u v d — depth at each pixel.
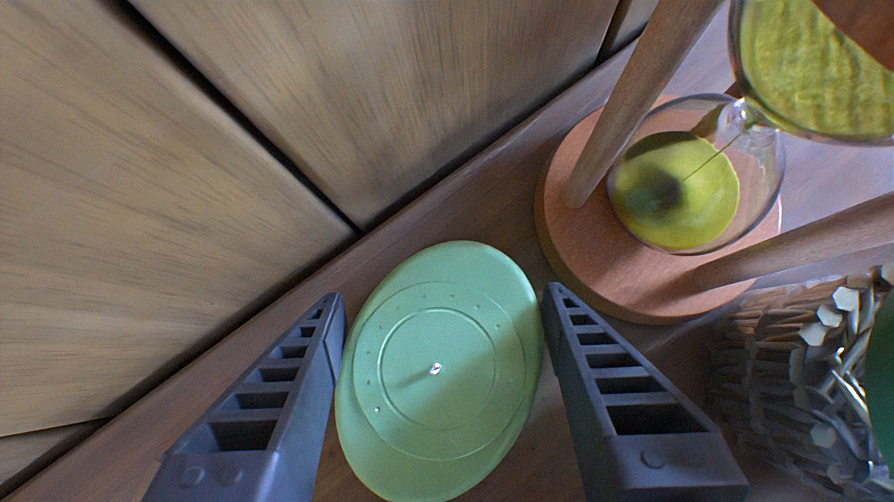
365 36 0.112
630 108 0.106
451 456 0.153
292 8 0.092
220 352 0.194
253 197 0.137
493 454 0.154
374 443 0.156
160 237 0.125
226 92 0.101
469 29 0.136
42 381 0.148
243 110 0.109
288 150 0.131
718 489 0.097
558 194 0.181
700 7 0.074
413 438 0.155
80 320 0.134
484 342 0.159
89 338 0.145
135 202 0.109
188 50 0.087
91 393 0.177
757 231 0.174
